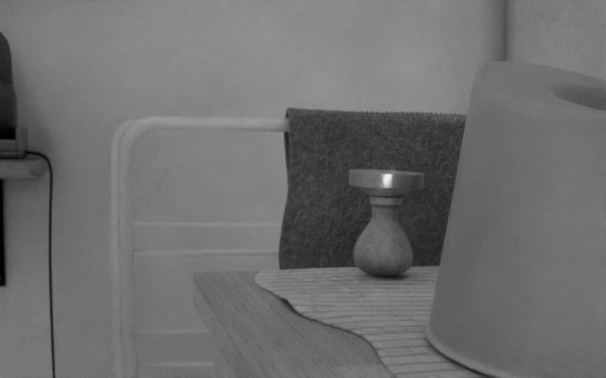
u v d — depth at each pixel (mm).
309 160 925
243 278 728
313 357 476
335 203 931
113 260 1171
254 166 1433
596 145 402
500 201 444
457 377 434
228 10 1425
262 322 561
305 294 656
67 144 1332
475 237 461
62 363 1315
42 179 1317
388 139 951
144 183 1372
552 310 406
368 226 745
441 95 1543
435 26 1543
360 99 1495
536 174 424
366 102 1499
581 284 397
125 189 900
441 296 497
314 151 927
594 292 393
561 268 406
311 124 927
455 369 451
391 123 957
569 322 399
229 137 1420
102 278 1343
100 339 1338
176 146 1391
